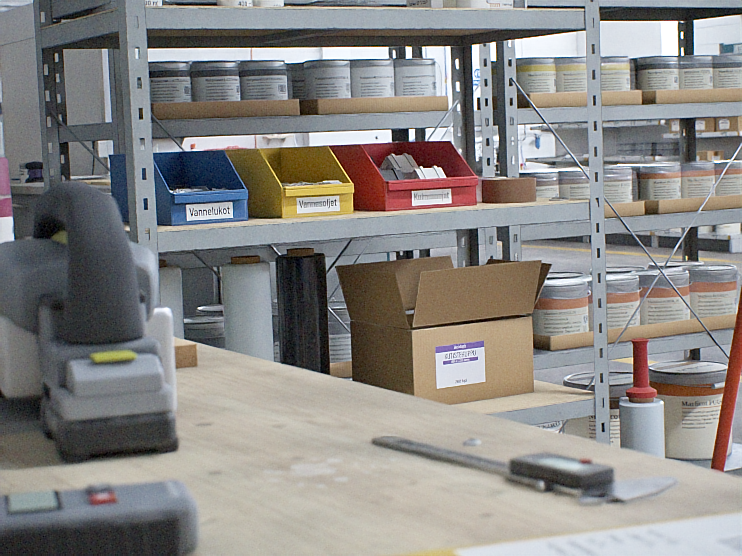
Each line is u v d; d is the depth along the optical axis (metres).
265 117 3.544
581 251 13.661
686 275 4.263
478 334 3.091
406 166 3.145
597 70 3.049
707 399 4.453
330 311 3.656
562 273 4.453
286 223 2.728
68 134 3.664
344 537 0.785
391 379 3.085
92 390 0.993
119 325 1.030
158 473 0.956
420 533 0.787
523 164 20.949
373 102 3.709
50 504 0.751
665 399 4.486
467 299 3.052
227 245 2.673
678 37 4.719
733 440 5.305
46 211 1.154
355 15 2.772
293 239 2.737
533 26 2.968
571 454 0.963
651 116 4.112
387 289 3.030
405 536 0.782
